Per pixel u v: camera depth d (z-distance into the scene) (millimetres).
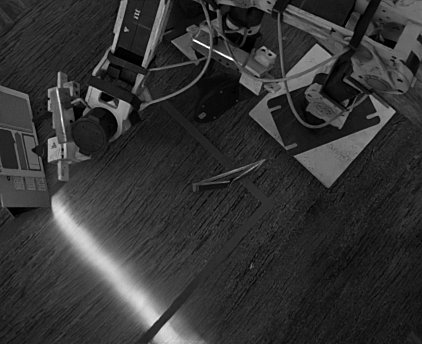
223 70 1197
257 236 1086
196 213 1099
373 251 1077
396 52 706
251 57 929
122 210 1101
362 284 1058
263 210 1102
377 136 1151
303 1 754
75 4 1247
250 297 1050
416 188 1117
